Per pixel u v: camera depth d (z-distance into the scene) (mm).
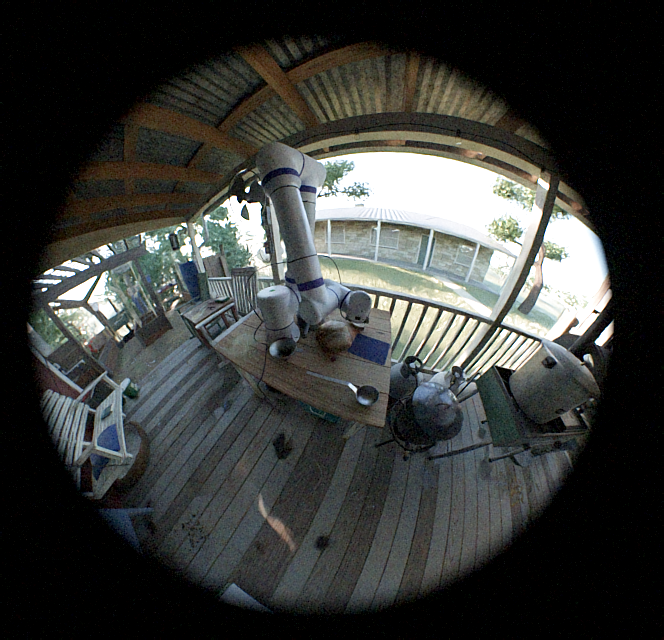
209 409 966
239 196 574
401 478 519
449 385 764
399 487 469
